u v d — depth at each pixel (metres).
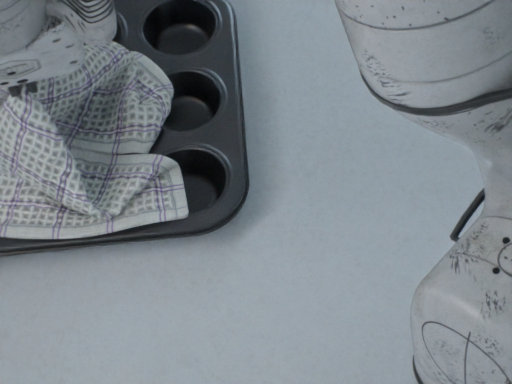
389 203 1.218
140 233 1.188
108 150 1.227
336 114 1.273
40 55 1.006
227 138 1.232
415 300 0.807
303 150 1.255
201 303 1.182
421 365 0.855
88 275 1.206
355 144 1.254
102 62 1.227
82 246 1.190
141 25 1.308
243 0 1.353
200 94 1.290
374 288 1.176
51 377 1.158
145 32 1.311
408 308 1.163
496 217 0.804
